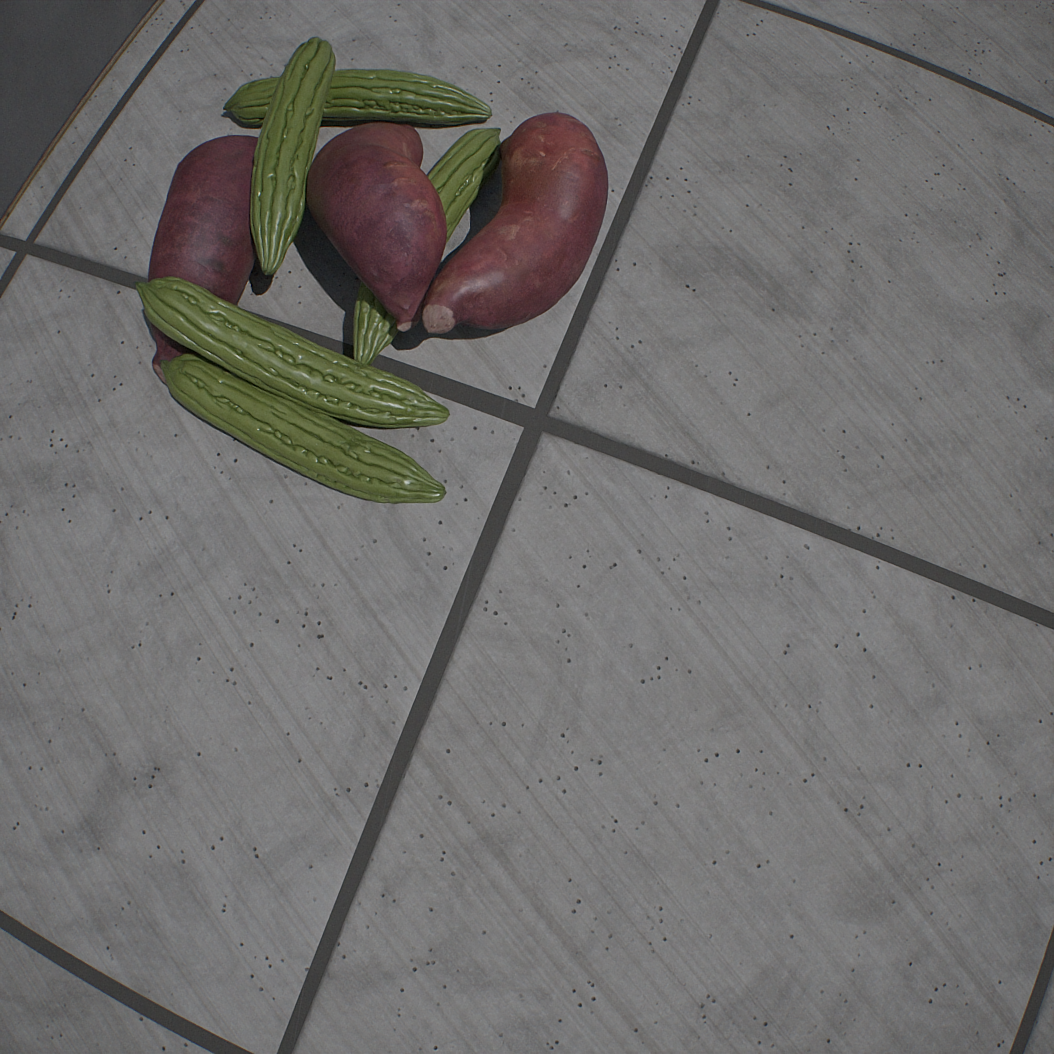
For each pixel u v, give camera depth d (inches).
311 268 20.78
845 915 16.67
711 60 22.52
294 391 18.04
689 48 22.75
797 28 22.95
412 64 22.55
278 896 16.95
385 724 17.92
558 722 17.87
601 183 18.54
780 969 16.41
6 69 19.04
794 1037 16.00
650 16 23.03
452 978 16.47
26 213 21.53
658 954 16.56
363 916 16.81
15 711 17.94
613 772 17.58
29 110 20.59
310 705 18.03
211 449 19.57
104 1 21.32
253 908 16.88
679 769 17.57
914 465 19.25
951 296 20.46
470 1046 16.07
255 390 18.45
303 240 21.01
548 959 16.56
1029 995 16.01
